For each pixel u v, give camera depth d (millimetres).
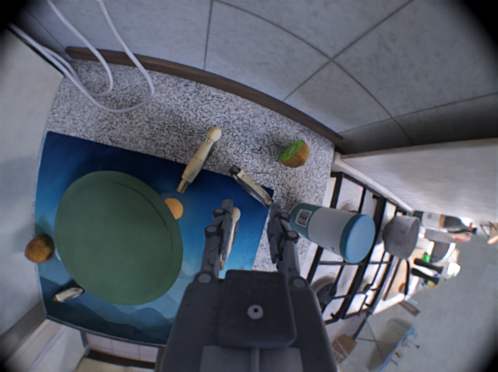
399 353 1235
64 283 189
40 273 169
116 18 103
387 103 161
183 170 245
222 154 262
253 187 267
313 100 227
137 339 242
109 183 170
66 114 168
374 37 87
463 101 83
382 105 170
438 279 430
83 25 100
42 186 166
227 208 177
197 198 257
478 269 854
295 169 306
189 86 230
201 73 208
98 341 931
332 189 395
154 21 117
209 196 262
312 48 131
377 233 436
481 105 70
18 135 111
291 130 294
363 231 177
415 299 1521
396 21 63
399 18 59
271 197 281
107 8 86
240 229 285
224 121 256
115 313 226
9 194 114
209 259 110
